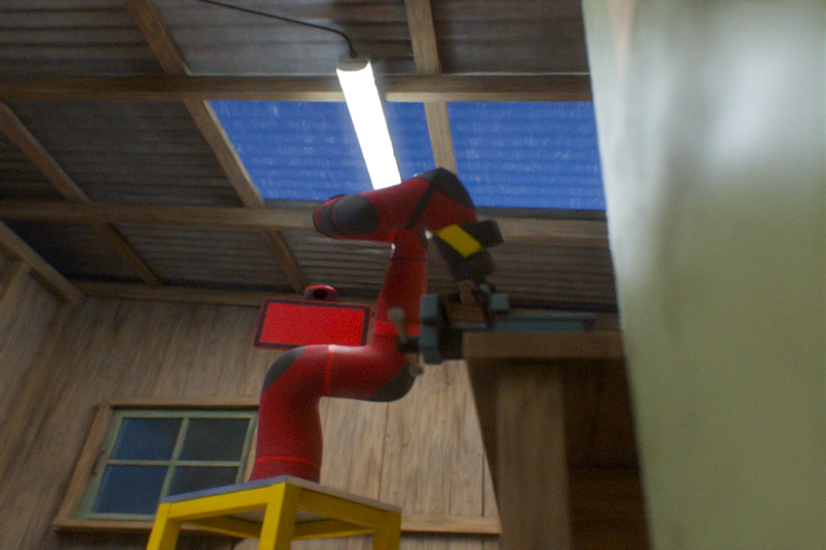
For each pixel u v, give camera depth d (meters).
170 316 3.929
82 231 3.705
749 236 0.330
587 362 0.880
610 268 3.278
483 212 3.029
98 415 3.524
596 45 0.958
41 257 3.758
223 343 3.768
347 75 2.156
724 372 0.380
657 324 0.568
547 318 1.066
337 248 3.485
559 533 0.761
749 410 0.339
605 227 2.864
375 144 2.413
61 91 2.552
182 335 3.837
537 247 3.220
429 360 1.106
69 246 3.869
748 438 0.342
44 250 3.962
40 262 3.749
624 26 0.698
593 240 2.854
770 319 0.305
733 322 0.360
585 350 0.872
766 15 0.300
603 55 0.881
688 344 0.462
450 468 3.180
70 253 3.941
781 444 0.298
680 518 0.508
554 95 2.211
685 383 0.475
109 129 2.928
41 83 2.596
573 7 2.094
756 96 0.315
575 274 3.370
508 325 1.067
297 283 3.770
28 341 3.751
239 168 2.957
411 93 2.295
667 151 0.509
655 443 0.598
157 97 2.501
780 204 0.289
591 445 1.161
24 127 2.987
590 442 1.146
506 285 3.559
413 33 2.202
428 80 2.319
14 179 3.361
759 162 0.313
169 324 3.895
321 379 1.570
